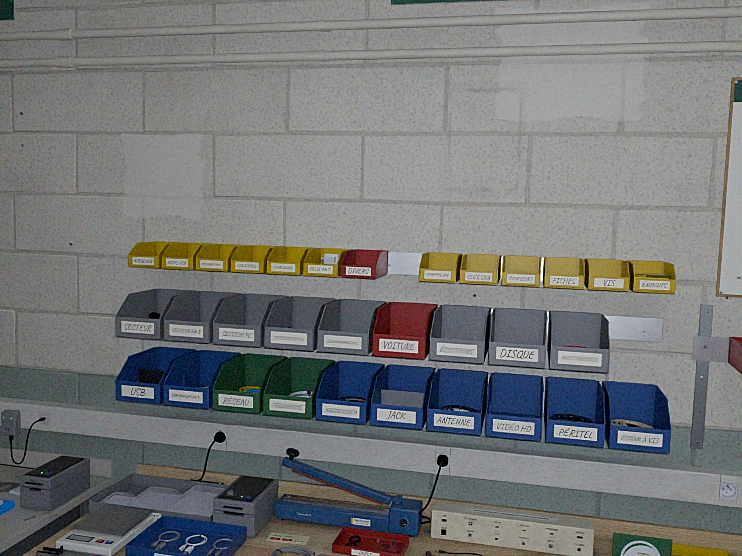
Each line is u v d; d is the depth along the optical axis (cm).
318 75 217.3
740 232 193.2
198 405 207.7
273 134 222.4
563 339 204.9
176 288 234.0
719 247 194.8
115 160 235.3
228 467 235.0
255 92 222.2
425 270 196.1
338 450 219.6
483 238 209.8
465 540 201.8
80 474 227.1
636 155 198.3
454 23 201.2
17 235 246.1
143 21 229.0
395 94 212.4
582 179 202.0
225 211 227.9
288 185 222.2
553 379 206.4
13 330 249.8
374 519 205.7
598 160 200.7
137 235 235.6
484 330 209.9
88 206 238.9
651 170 197.7
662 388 201.7
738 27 189.8
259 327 201.3
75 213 240.2
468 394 212.6
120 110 233.5
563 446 209.3
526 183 206.0
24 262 246.5
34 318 247.4
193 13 224.9
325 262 207.7
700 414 198.6
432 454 212.8
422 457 213.6
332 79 216.4
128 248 236.7
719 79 191.9
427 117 210.7
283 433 223.3
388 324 213.9
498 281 199.0
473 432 189.7
